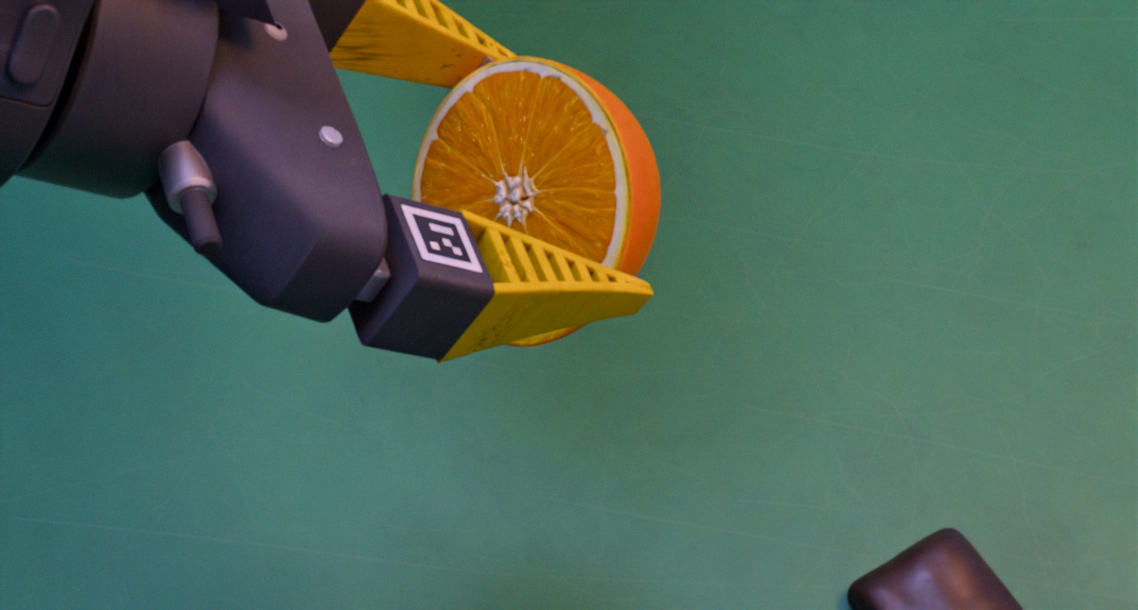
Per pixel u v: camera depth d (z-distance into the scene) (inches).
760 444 29.43
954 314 30.32
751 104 32.85
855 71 33.01
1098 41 32.88
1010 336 30.02
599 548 28.76
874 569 27.80
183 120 16.39
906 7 33.65
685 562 28.51
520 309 17.94
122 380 31.08
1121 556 27.94
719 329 30.56
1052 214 31.13
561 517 29.08
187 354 31.23
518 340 20.57
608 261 19.74
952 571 27.33
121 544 29.52
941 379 29.73
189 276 32.03
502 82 20.54
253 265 16.63
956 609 27.00
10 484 30.26
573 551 28.77
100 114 15.97
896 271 30.83
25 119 15.30
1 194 33.30
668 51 33.62
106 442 30.50
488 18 34.39
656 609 28.16
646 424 29.79
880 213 31.44
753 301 30.78
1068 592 27.72
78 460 30.37
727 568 28.40
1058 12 33.28
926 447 29.14
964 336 30.09
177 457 30.24
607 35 33.93
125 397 30.91
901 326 30.29
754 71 33.21
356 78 33.94
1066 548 28.08
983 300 30.40
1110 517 28.27
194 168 16.32
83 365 31.30
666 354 30.41
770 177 32.01
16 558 29.56
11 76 14.95
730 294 30.89
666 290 31.04
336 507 29.52
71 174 16.50
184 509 29.74
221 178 16.45
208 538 29.44
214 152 16.41
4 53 14.92
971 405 29.45
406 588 28.70
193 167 16.33
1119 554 27.96
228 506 29.70
